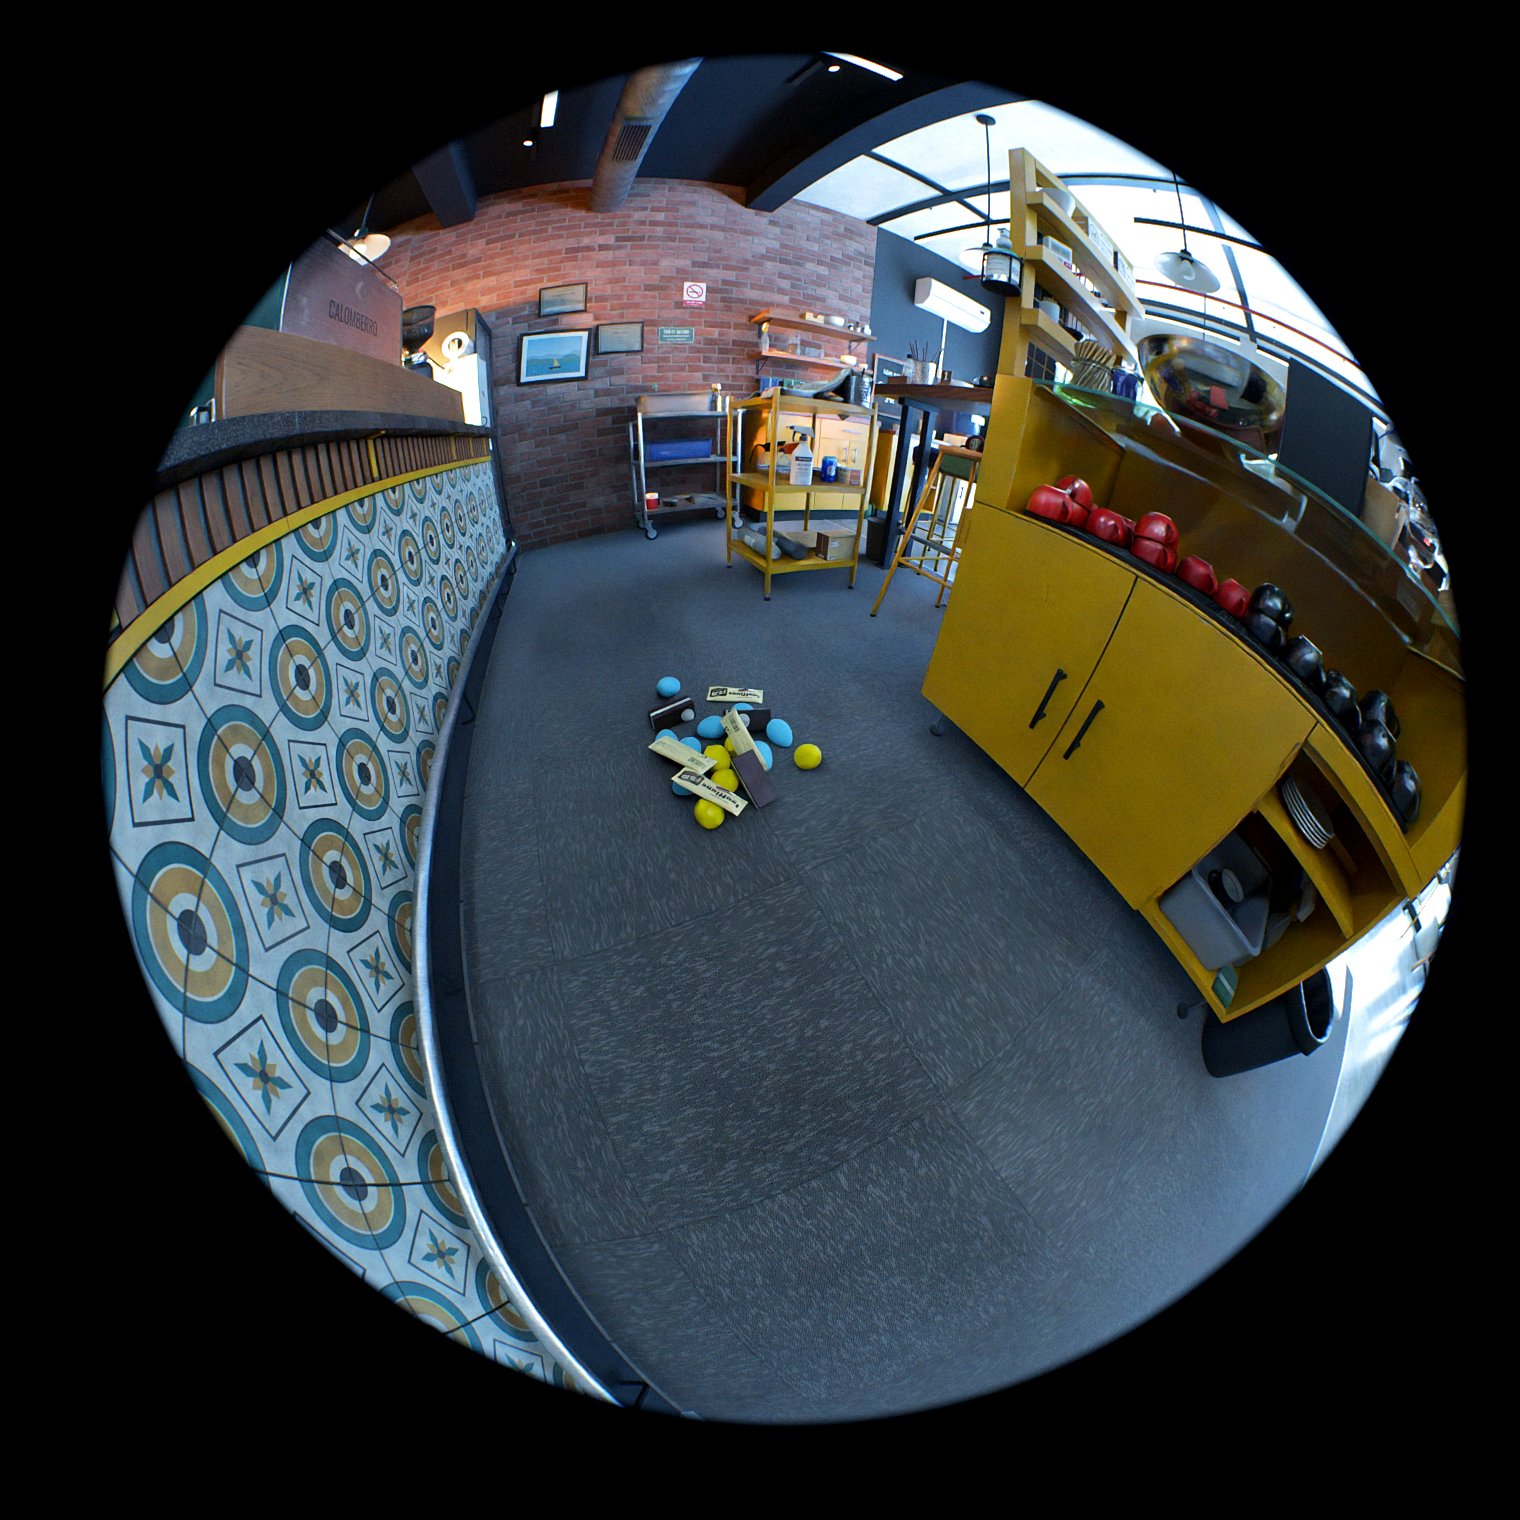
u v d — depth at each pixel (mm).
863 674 1281
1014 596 669
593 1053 466
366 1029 212
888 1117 422
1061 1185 265
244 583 135
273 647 208
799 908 700
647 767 933
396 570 581
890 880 750
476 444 1152
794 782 928
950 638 861
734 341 1961
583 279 1183
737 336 1940
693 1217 283
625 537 2472
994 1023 527
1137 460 609
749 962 618
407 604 637
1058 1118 370
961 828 848
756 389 2307
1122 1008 500
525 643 1357
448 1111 221
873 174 682
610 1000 539
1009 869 766
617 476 2344
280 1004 101
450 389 686
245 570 132
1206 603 388
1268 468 948
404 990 327
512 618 1528
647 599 1648
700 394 1874
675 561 2044
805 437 1251
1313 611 305
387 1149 113
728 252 1380
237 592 125
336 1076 121
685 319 1708
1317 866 204
